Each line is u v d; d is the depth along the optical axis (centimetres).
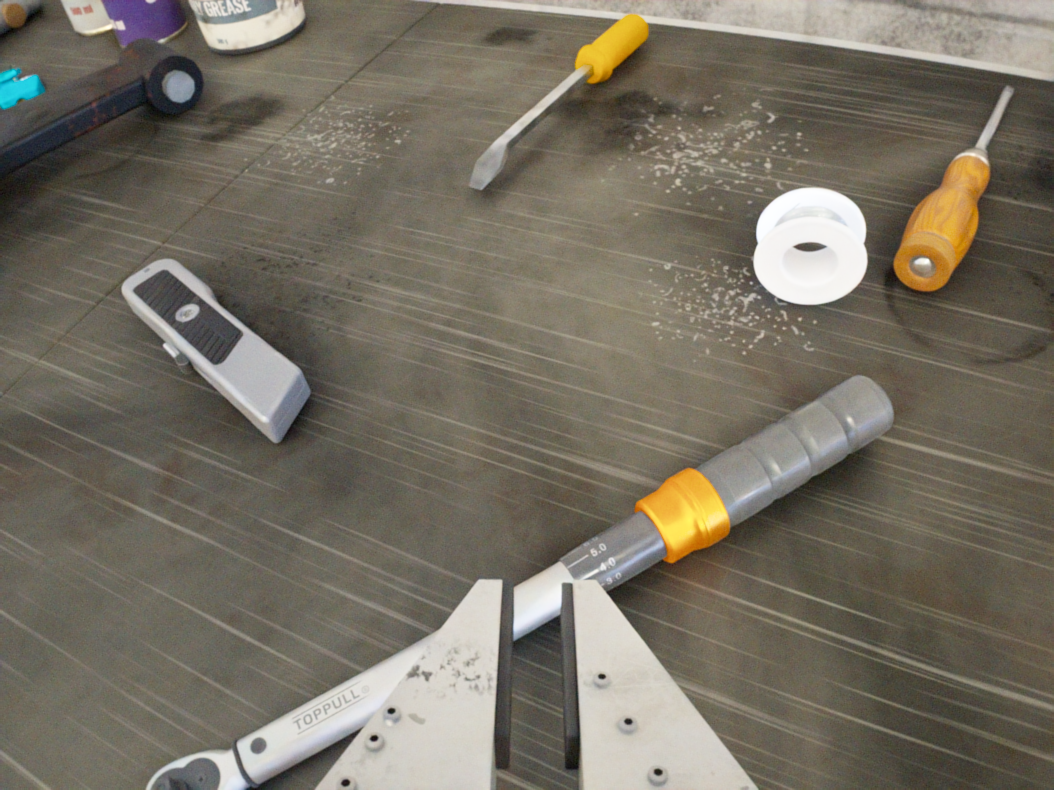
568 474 34.0
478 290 42.2
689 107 51.7
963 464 32.0
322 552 32.8
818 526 31.0
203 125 57.9
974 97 49.5
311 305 43.0
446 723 11.2
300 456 36.3
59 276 47.7
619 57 54.6
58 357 42.8
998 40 52.7
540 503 33.2
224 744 27.9
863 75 52.4
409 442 36.1
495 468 34.6
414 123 54.2
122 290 43.0
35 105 56.4
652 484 33.2
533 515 32.9
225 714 28.7
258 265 45.9
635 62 56.5
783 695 27.0
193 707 28.9
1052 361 34.9
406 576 31.7
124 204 52.2
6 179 56.9
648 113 51.8
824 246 41.5
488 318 40.7
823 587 29.3
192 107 60.0
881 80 51.8
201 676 29.7
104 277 47.0
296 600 31.5
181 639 30.8
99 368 41.7
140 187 53.3
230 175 52.7
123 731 28.5
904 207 42.9
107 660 30.5
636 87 54.1
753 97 51.8
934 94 50.1
